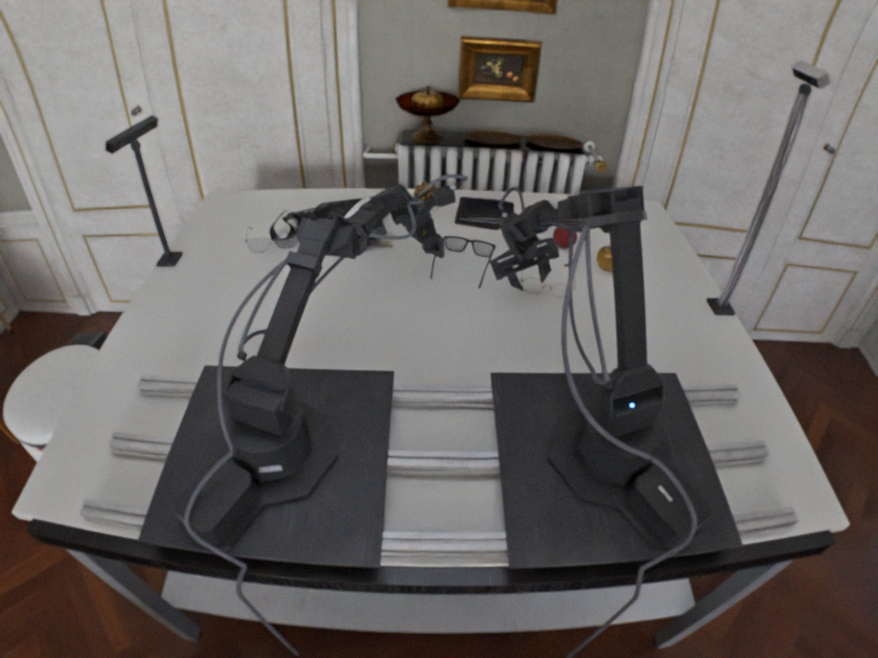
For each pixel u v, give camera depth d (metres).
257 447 0.700
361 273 1.228
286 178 1.913
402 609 1.205
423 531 0.733
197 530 0.632
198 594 1.187
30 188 1.890
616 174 1.818
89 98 1.654
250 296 0.741
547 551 0.673
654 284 1.228
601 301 1.168
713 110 1.631
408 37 1.541
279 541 0.672
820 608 1.326
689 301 1.179
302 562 0.653
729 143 1.709
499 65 1.575
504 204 1.472
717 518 0.701
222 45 1.553
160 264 1.235
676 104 1.631
